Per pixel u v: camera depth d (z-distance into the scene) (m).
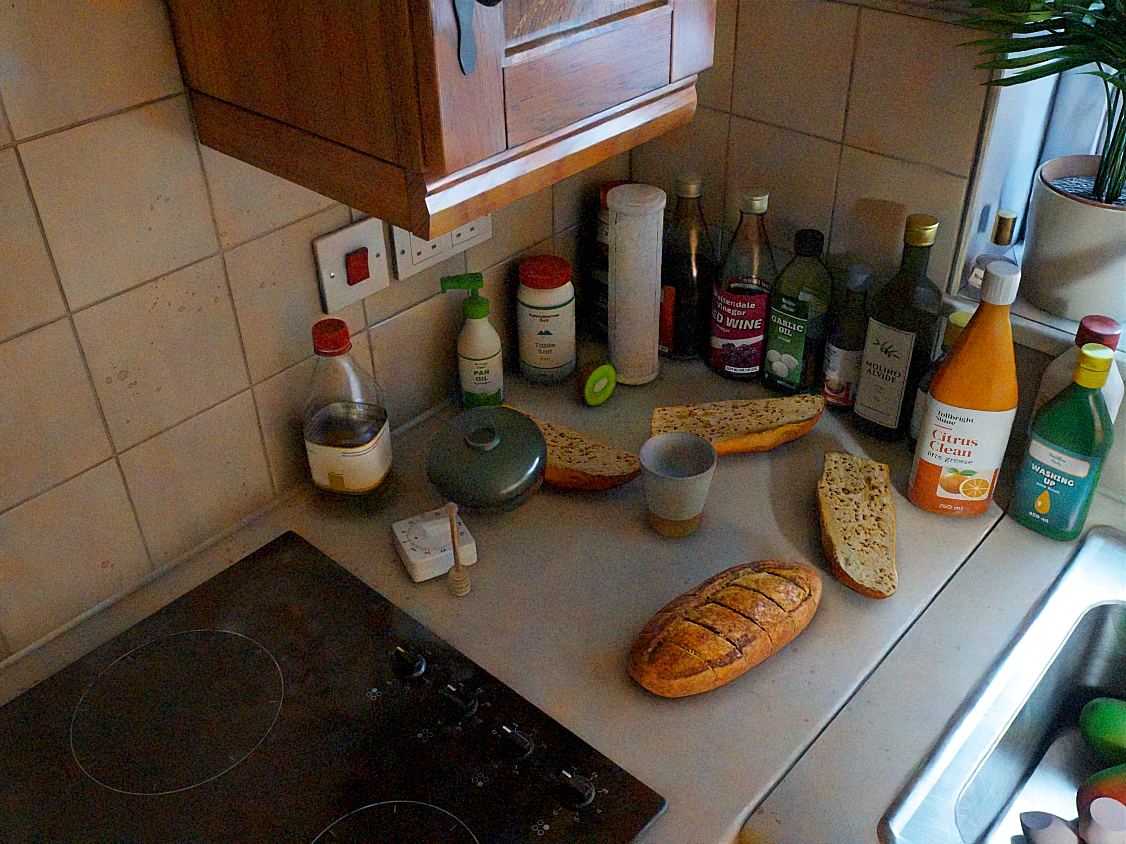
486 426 1.110
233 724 0.922
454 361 1.310
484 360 1.245
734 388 1.348
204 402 1.049
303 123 0.809
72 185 0.864
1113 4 0.960
